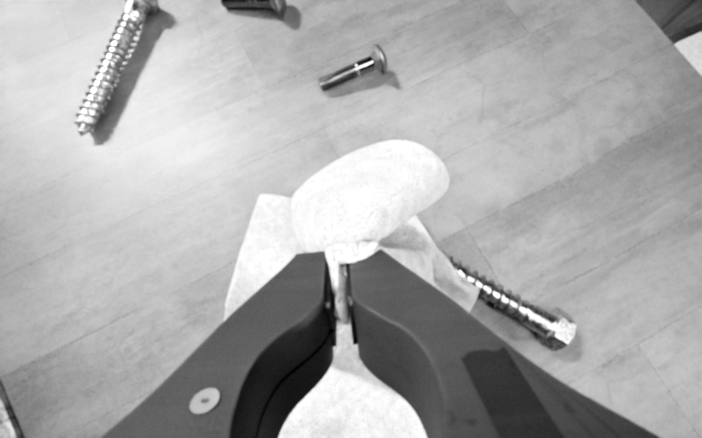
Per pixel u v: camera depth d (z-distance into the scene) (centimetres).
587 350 21.9
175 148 25.7
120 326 22.6
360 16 28.5
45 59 27.8
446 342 6.0
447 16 28.4
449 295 21.7
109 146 25.8
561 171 24.9
